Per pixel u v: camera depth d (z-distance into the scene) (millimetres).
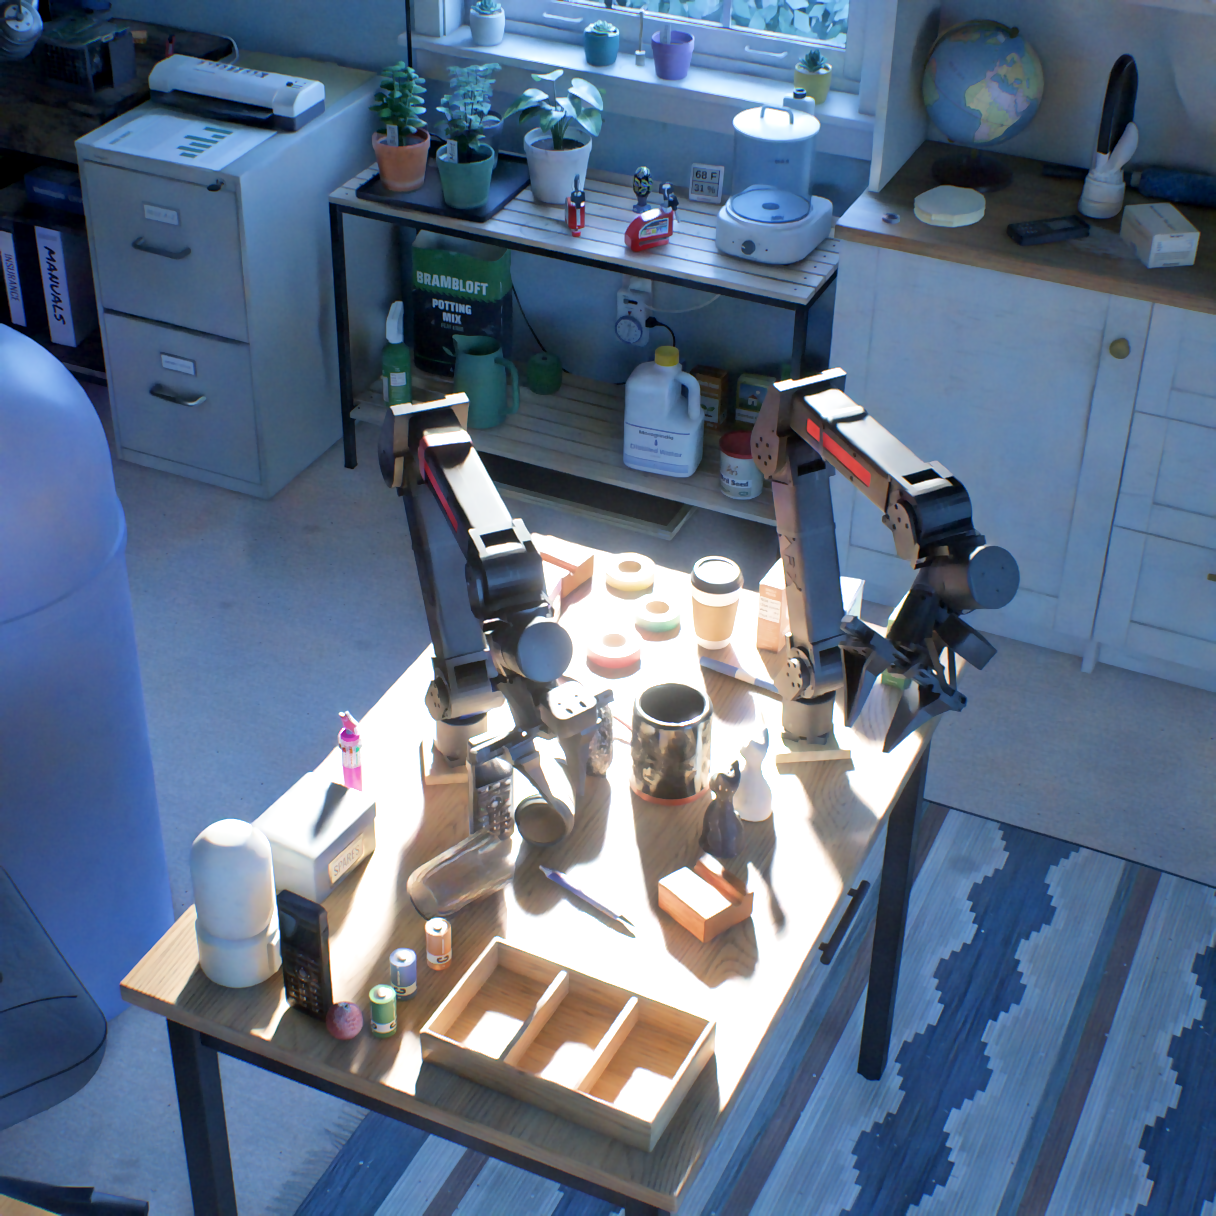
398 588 4018
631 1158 1918
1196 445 3473
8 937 2558
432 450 2173
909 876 2766
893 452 2120
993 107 3523
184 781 3525
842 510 3848
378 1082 1991
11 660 2649
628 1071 1997
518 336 4526
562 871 2243
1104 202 3551
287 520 4215
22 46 3814
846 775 2386
